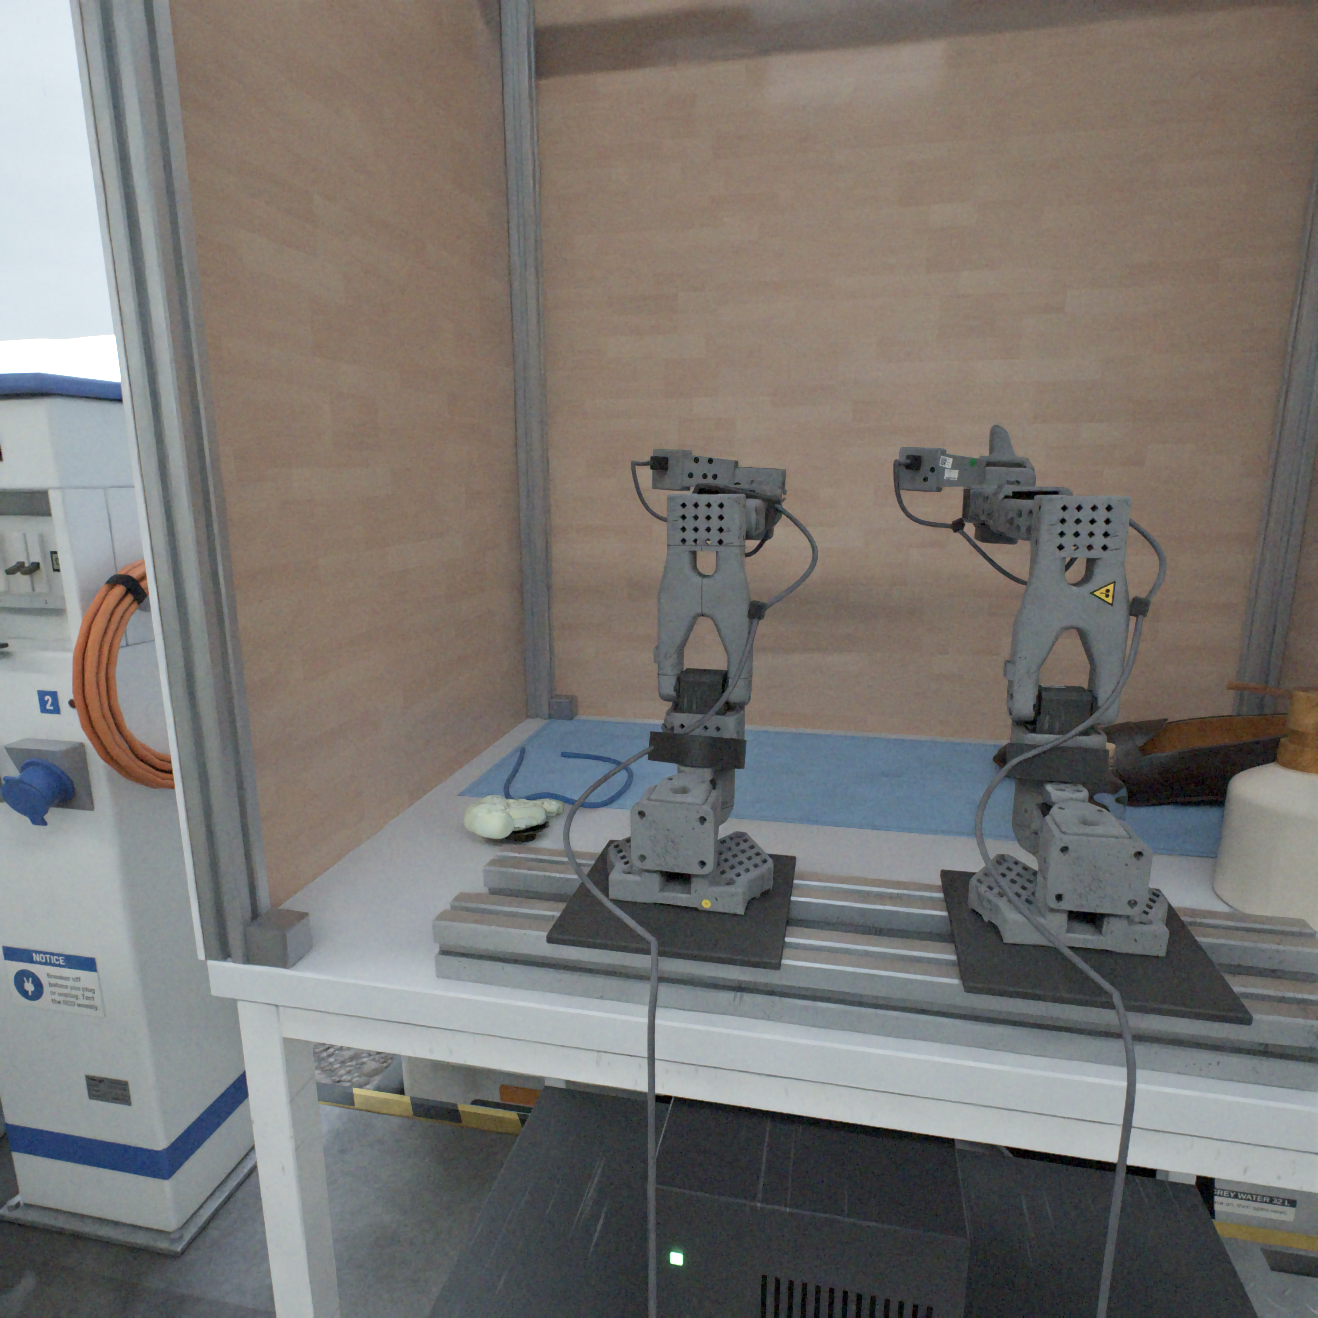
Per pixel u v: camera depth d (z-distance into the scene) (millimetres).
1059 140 868
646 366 1002
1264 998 454
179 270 476
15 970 1164
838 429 972
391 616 761
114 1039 1156
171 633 506
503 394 980
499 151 940
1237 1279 910
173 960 1186
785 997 488
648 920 514
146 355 474
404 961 554
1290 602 887
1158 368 893
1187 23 826
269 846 612
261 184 573
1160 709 964
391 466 750
